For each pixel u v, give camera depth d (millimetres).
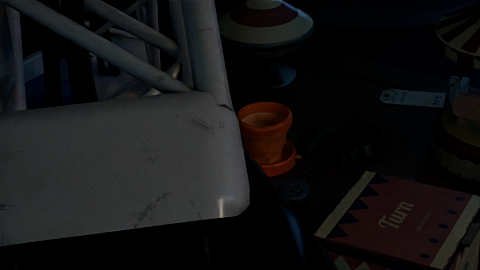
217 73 346
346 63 1635
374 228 997
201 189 324
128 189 322
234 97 1547
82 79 396
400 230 991
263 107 1364
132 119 333
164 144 330
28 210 317
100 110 335
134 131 331
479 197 1036
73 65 398
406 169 1335
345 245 977
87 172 324
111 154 327
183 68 443
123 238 320
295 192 1262
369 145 1338
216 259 306
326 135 1399
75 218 317
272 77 1572
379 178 1079
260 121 1370
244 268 302
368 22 2269
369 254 970
